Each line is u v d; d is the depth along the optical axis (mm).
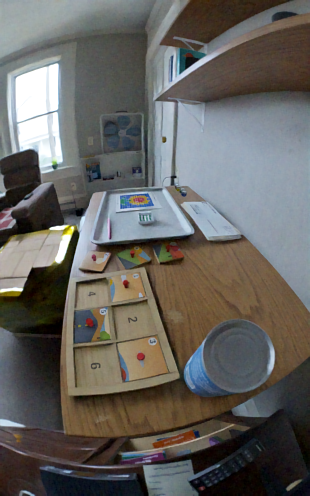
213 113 501
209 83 292
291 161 273
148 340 226
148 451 269
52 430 361
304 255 290
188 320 264
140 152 1878
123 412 144
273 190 354
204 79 269
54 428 392
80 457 149
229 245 433
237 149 447
